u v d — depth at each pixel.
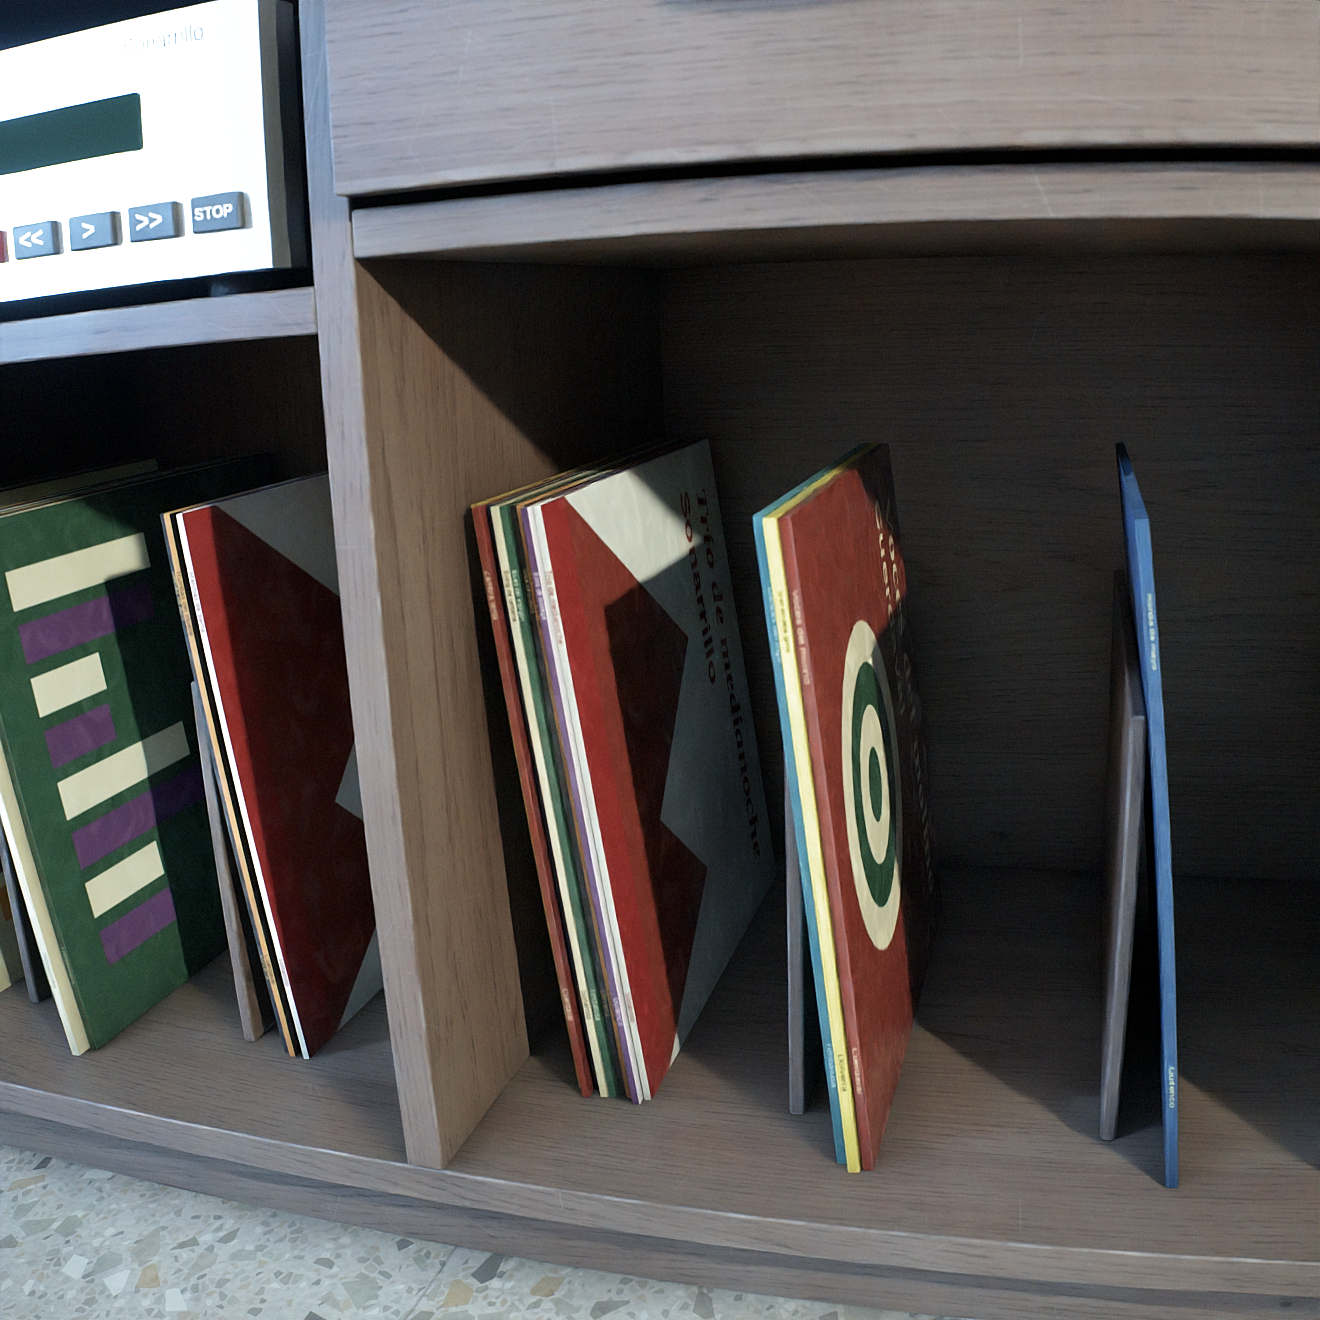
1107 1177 0.635
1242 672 0.929
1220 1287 0.570
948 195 0.493
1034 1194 0.628
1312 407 0.872
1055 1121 0.687
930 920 0.888
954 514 0.961
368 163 0.535
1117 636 0.822
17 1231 0.742
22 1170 0.803
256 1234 0.747
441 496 0.657
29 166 0.599
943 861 1.026
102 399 1.096
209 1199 0.779
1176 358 0.891
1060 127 0.459
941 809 1.017
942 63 0.465
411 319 0.620
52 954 0.777
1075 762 0.979
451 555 0.670
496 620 0.681
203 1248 0.733
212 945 0.916
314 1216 0.761
